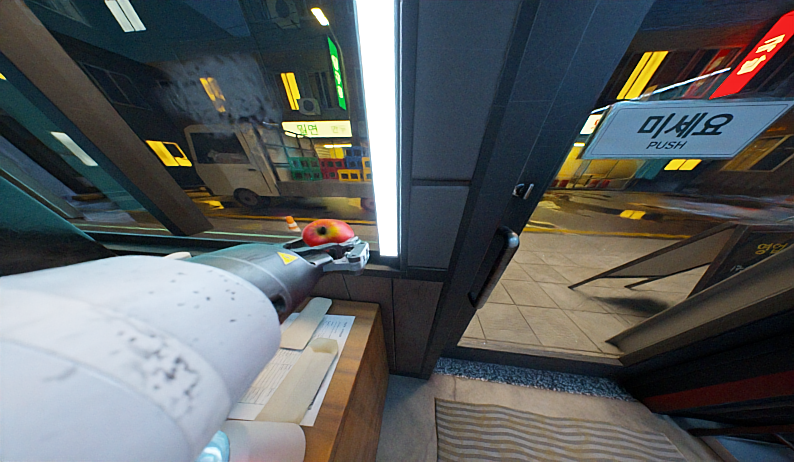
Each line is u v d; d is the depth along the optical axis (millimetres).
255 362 61
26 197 273
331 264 140
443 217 226
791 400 442
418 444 578
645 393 678
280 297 88
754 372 469
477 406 666
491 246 372
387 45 136
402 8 122
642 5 166
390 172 200
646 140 238
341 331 317
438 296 342
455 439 586
